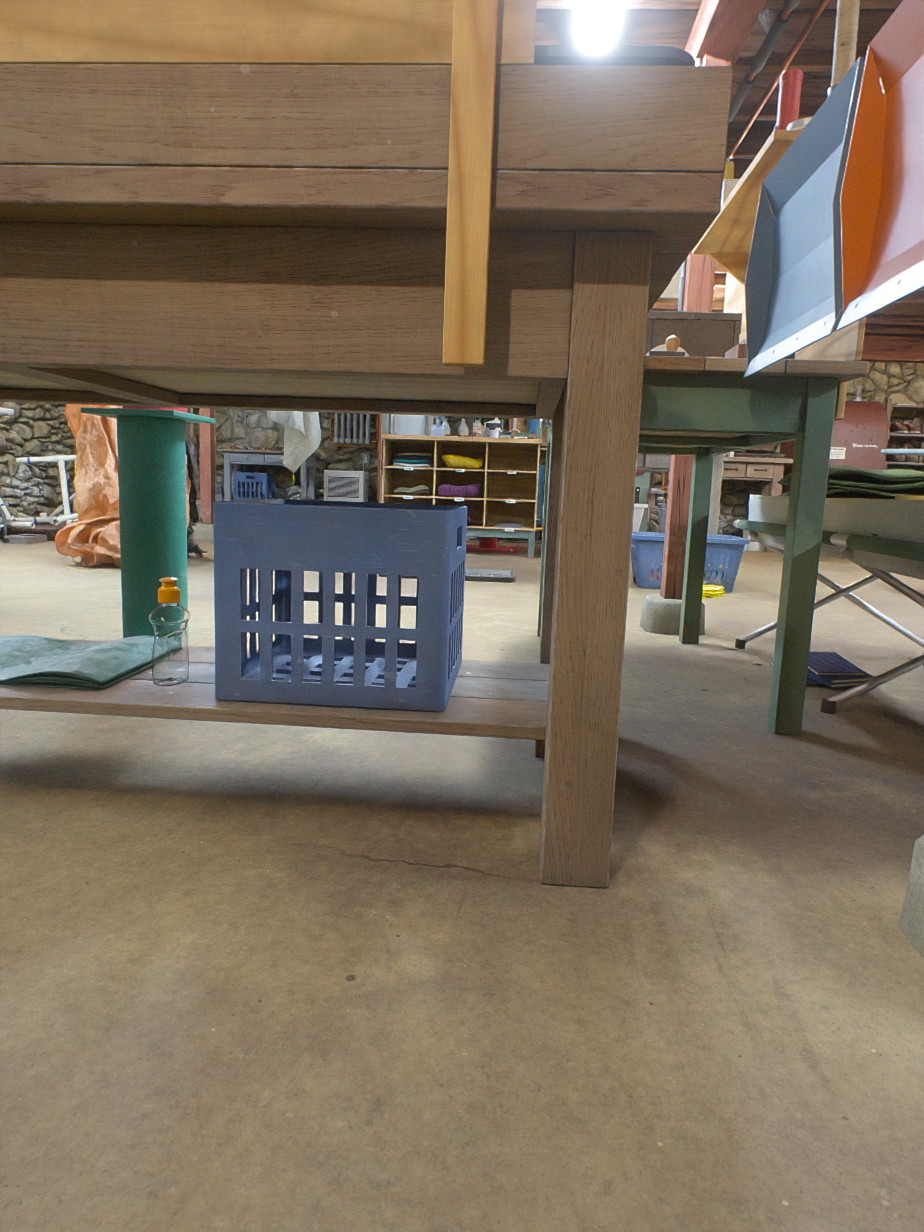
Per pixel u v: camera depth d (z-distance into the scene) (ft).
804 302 4.311
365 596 3.650
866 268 3.515
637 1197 1.885
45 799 4.049
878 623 11.017
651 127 2.718
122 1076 2.204
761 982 2.742
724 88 2.684
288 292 3.094
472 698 3.992
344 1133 2.039
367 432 26.683
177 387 4.538
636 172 2.745
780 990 2.701
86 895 3.143
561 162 2.755
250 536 3.646
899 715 6.268
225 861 3.465
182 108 2.816
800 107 11.105
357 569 3.634
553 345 3.054
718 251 7.257
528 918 3.095
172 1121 2.057
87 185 2.878
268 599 3.685
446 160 2.780
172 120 2.824
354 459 27.521
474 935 2.964
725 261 7.309
